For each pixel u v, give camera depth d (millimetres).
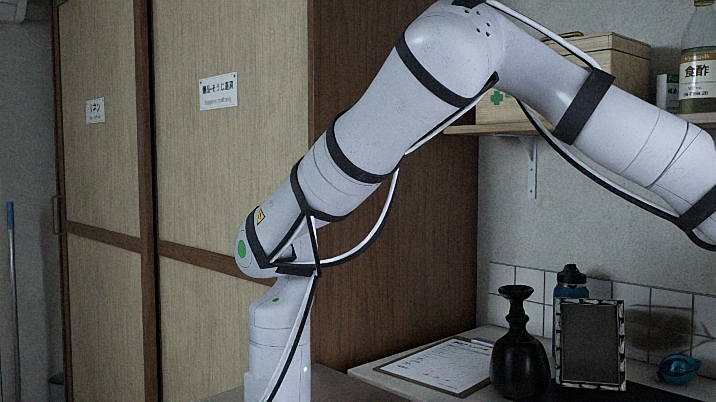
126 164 1957
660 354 1225
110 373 2176
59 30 2421
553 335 1268
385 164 637
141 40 1801
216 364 1634
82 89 2246
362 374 1186
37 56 2754
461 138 1495
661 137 512
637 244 1257
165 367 1890
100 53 2084
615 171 546
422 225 1412
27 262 2772
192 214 1696
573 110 534
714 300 1144
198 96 1633
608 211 1300
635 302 1257
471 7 547
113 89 2009
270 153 1383
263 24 1378
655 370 1206
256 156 1429
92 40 2138
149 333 1869
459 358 1264
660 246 1222
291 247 833
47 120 2797
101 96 2098
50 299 2849
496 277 1518
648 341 1241
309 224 712
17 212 2733
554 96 557
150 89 1850
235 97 1484
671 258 1208
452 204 1485
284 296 859
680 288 1198
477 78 529
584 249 1346
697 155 507
